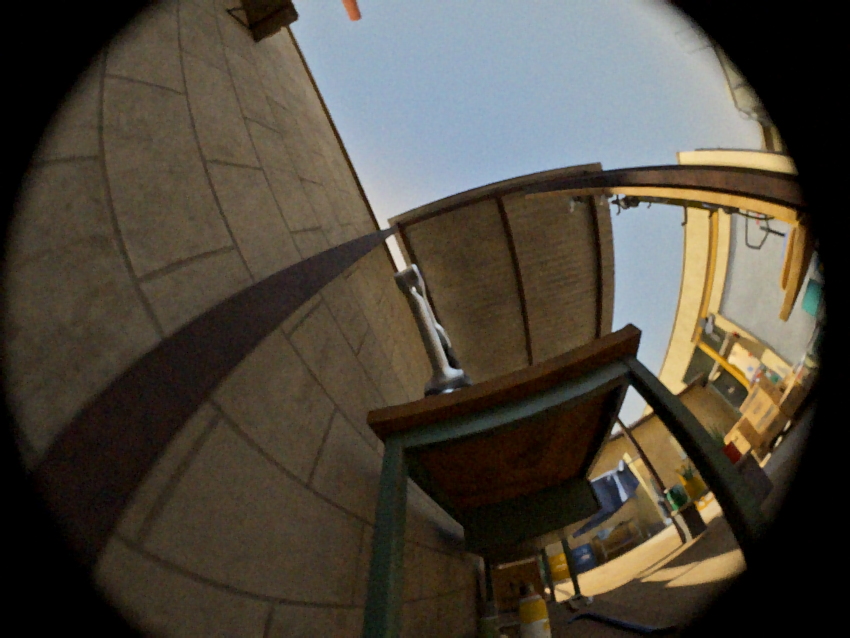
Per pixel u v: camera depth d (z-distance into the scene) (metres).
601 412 0.419
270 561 0.162
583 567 1.743
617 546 1.690
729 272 1.723
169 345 0.107
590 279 1.888
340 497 0.365
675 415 0.178
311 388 0.431
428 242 2.029
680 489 0.690
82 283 0.066
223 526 0.142
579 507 0.492
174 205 0.193
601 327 2.116
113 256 0.105
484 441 0.452
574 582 0.507
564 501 0.543
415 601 0.348
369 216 1.487
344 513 0.350
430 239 2.021
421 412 0.406
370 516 0.417
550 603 0.465
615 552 1.770
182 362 0.115
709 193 0.119
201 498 0.139
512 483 0.580
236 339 0.175
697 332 2.288
